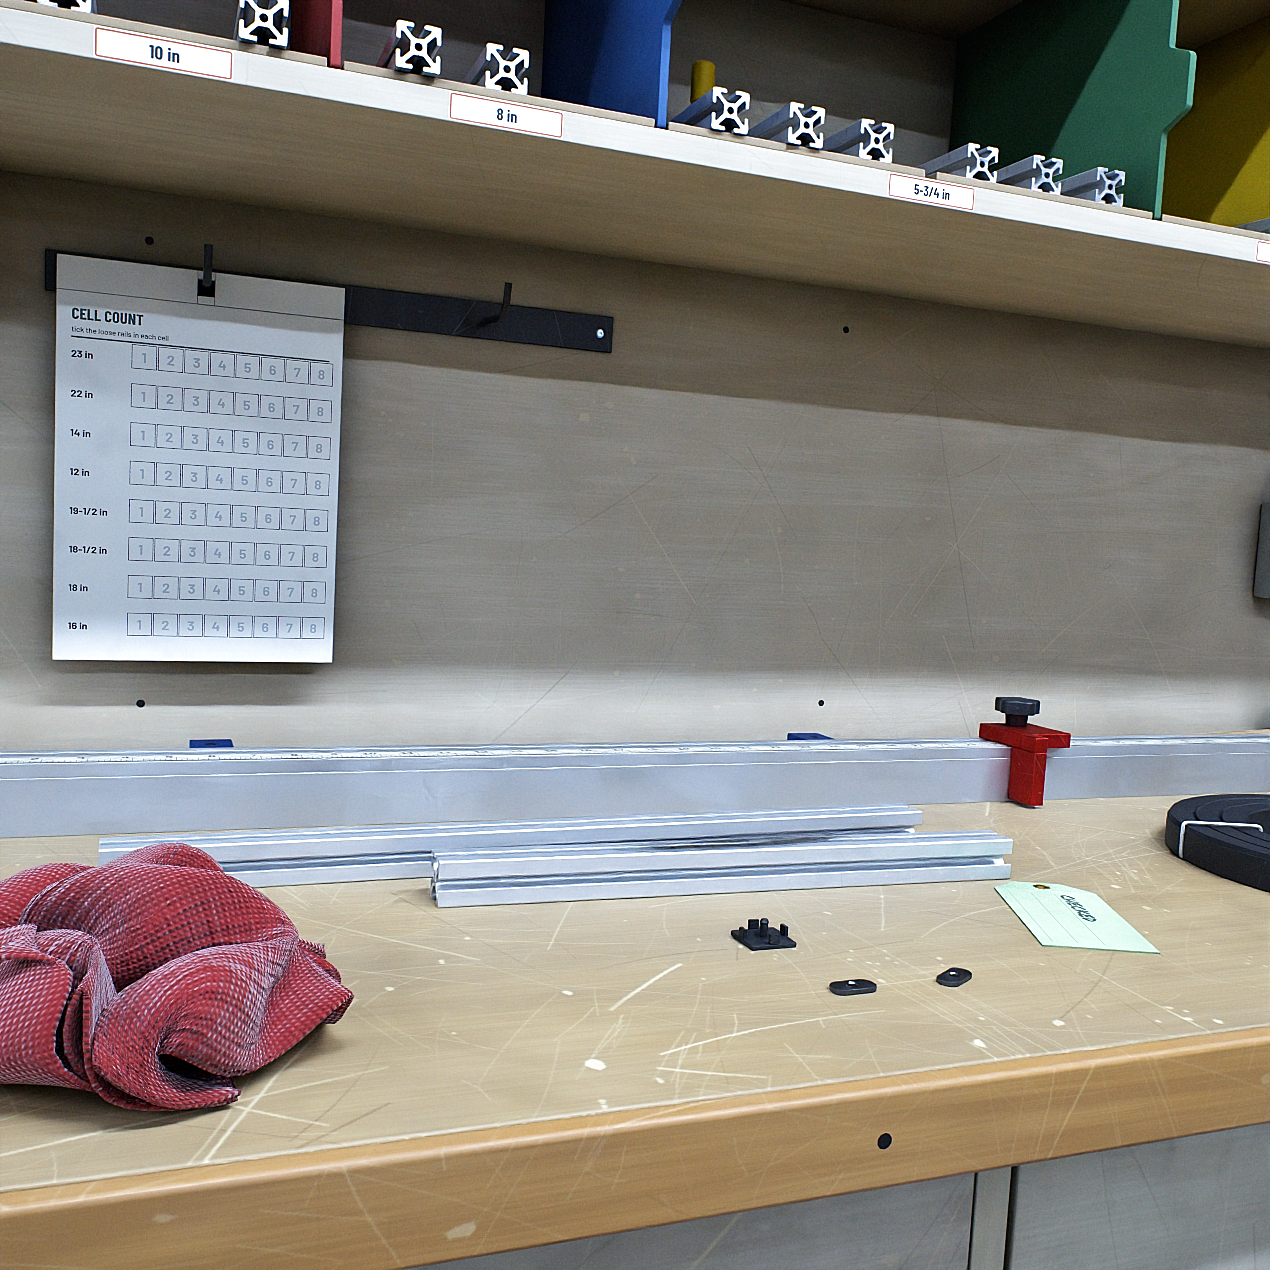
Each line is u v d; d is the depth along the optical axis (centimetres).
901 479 117.0
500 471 102.8
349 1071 44.6
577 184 83.2
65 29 64.0
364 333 97.7
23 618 90.8
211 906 46.4
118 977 44.5
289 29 93.5
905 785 95.7
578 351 104.2
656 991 54.0
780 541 113.0
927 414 117.4
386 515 99.7
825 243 95.9
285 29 67.6
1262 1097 52.7
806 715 115.8
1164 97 90.2
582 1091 44.0
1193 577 131.4
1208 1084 51.4
